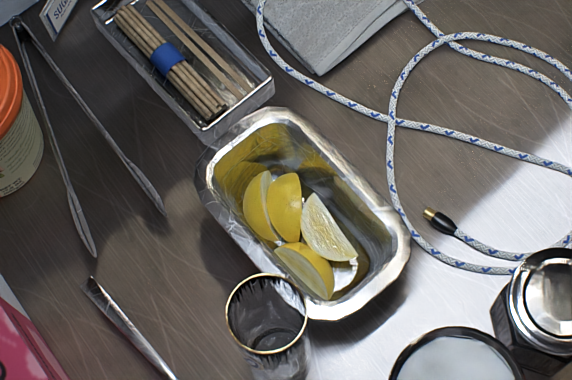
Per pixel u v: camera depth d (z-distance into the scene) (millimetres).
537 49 784
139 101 793
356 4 803
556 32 796
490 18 805
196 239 740
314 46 789
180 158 769
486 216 732
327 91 779
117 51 814
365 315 706
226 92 787
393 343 696
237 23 818
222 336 707
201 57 800
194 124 748
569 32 795
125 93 797
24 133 719
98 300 717
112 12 822
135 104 792
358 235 719
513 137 758
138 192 759
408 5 798
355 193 680
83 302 724
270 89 771
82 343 711
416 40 801
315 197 713
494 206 735
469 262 718
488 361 641
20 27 807
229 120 759
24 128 716
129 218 750
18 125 701
